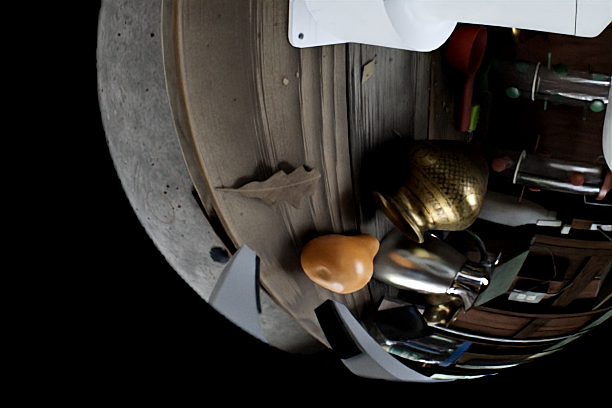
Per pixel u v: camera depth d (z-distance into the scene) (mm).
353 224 274
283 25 185
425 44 203
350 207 268
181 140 530
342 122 249
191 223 619
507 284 494
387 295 364
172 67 509
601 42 584
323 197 233
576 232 594
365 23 178
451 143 300
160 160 554
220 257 694
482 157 302
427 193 254
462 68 386
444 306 411
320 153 228
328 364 743
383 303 334
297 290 193
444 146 287
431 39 209
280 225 188
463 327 955
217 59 142
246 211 159
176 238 492
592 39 595
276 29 180
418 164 267
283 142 194
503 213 522
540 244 624
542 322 655
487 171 297
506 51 716
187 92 123
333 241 199
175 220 537
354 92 259
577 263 639
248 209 161
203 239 649
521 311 676
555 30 152
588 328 393
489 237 543
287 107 196
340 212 255
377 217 314
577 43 617
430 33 207
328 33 216
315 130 222
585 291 602
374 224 310
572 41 624
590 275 564
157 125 566
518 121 725
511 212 516
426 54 363
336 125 243
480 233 561
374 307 333
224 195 143
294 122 202
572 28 141
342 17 184
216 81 142
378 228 318
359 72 262
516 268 484
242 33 157
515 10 148
